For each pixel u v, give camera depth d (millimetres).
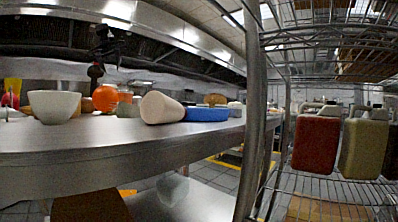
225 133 256
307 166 407
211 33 4047
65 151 84
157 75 3306
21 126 120
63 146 88
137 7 2132
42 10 781
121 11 1930
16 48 991
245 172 220
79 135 132
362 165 242
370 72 214
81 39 1827
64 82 1768
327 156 354
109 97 418
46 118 154
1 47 710
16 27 783
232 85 5970
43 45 1372
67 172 84
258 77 210
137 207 705
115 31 2123
